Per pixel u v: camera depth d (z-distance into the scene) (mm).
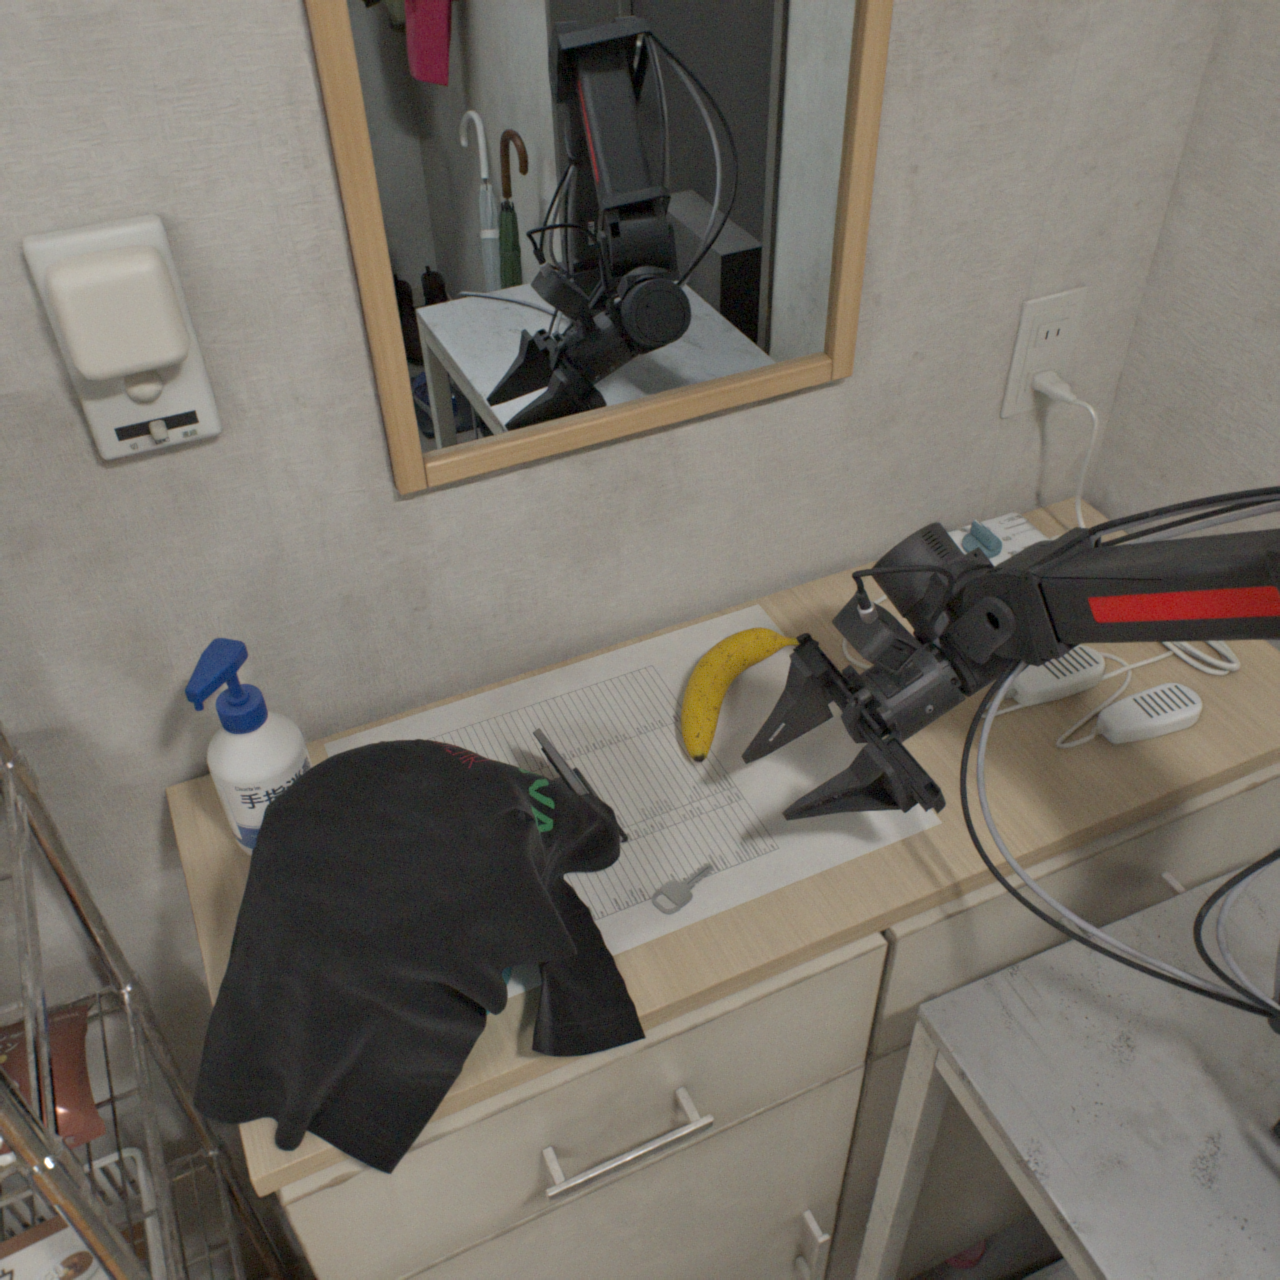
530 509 1003
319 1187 781
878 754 819
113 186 726
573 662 1104
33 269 720
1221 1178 788
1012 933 989
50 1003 1115
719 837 949
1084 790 978
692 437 1029
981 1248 1605
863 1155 1147
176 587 908
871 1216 1113
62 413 795
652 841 948
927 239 1007
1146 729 1004
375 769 804
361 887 736
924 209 987
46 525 836
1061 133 999
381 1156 772
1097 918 1042
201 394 807
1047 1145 806
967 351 1103
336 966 712
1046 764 999
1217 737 1018
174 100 712
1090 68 972
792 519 1140
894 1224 1080
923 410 1125
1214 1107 824
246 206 765
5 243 721
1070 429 1230
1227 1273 746
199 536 890
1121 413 1226
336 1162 785
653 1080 882
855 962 903
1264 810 1052
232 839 959
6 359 760
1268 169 995
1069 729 1024
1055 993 890
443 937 709
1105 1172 792
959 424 1157
